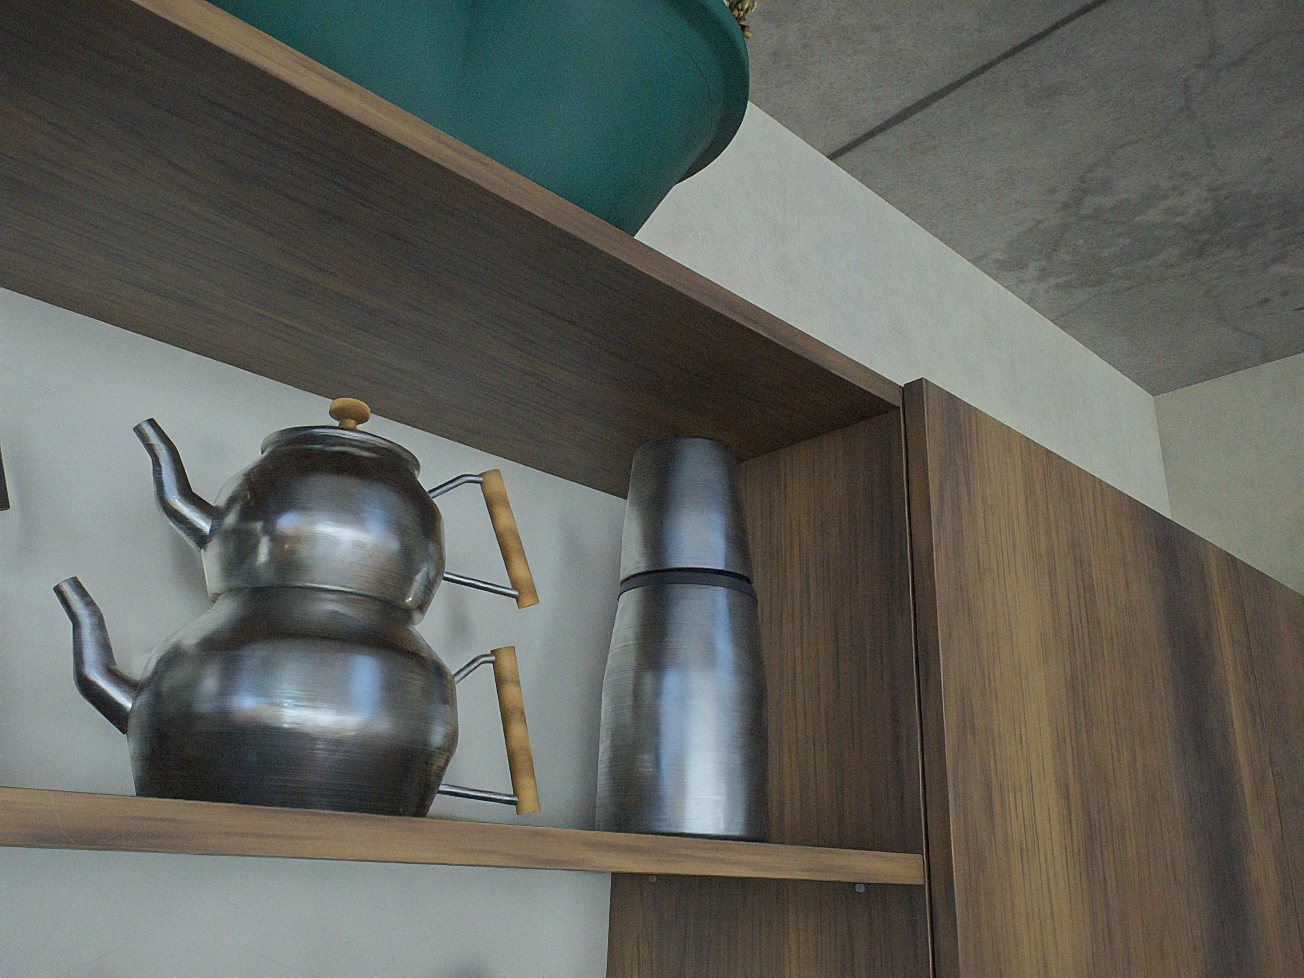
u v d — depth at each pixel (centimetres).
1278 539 183.3
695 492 69.7
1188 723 93.7
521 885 80.5
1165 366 195.7
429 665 53.7
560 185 58.1
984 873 66.1
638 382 74.6
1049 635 79.8
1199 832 89.6
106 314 68.2
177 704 48.2
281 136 50.7
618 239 60.0
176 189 55.1
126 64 46.5
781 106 134.0
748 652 66.7
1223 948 87.3
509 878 79.9
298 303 65.9
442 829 43.5
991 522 77.9
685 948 78.3
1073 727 78.8
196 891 64.7
